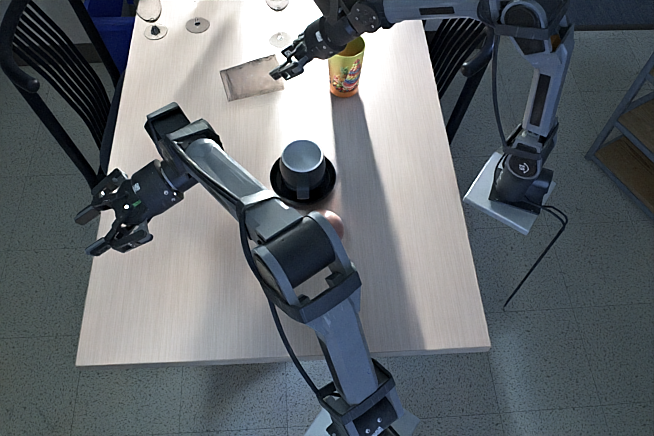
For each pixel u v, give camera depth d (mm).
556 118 959
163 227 1069
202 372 1655
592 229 1922
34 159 2047
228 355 944
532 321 1748
